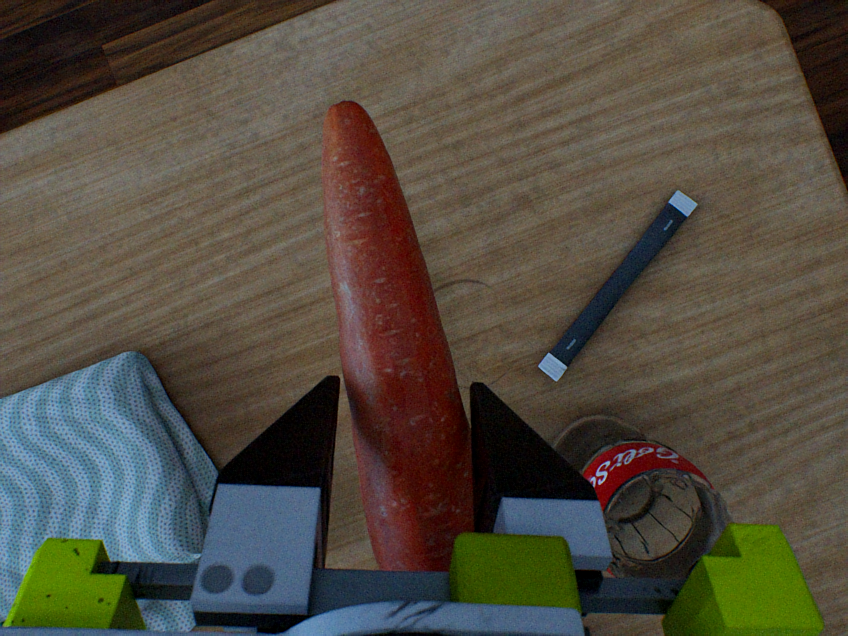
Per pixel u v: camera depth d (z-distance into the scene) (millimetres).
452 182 359
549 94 357
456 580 138
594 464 278
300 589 141
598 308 351
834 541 356
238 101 361
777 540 153
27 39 1273
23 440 346
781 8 1234
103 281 365
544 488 176
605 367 358
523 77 357
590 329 352
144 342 365
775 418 356
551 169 357
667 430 358
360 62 359
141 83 363
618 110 356
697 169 355
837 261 354
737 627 138
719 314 356
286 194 361
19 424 346
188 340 364
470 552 139
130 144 363
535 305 359
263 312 363
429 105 359
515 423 203
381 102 359
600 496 256
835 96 1234
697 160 355
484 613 129
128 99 363
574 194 357
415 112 359
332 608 142
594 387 359
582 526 158
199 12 1263
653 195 356
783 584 145
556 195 357
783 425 356
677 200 352
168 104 362
